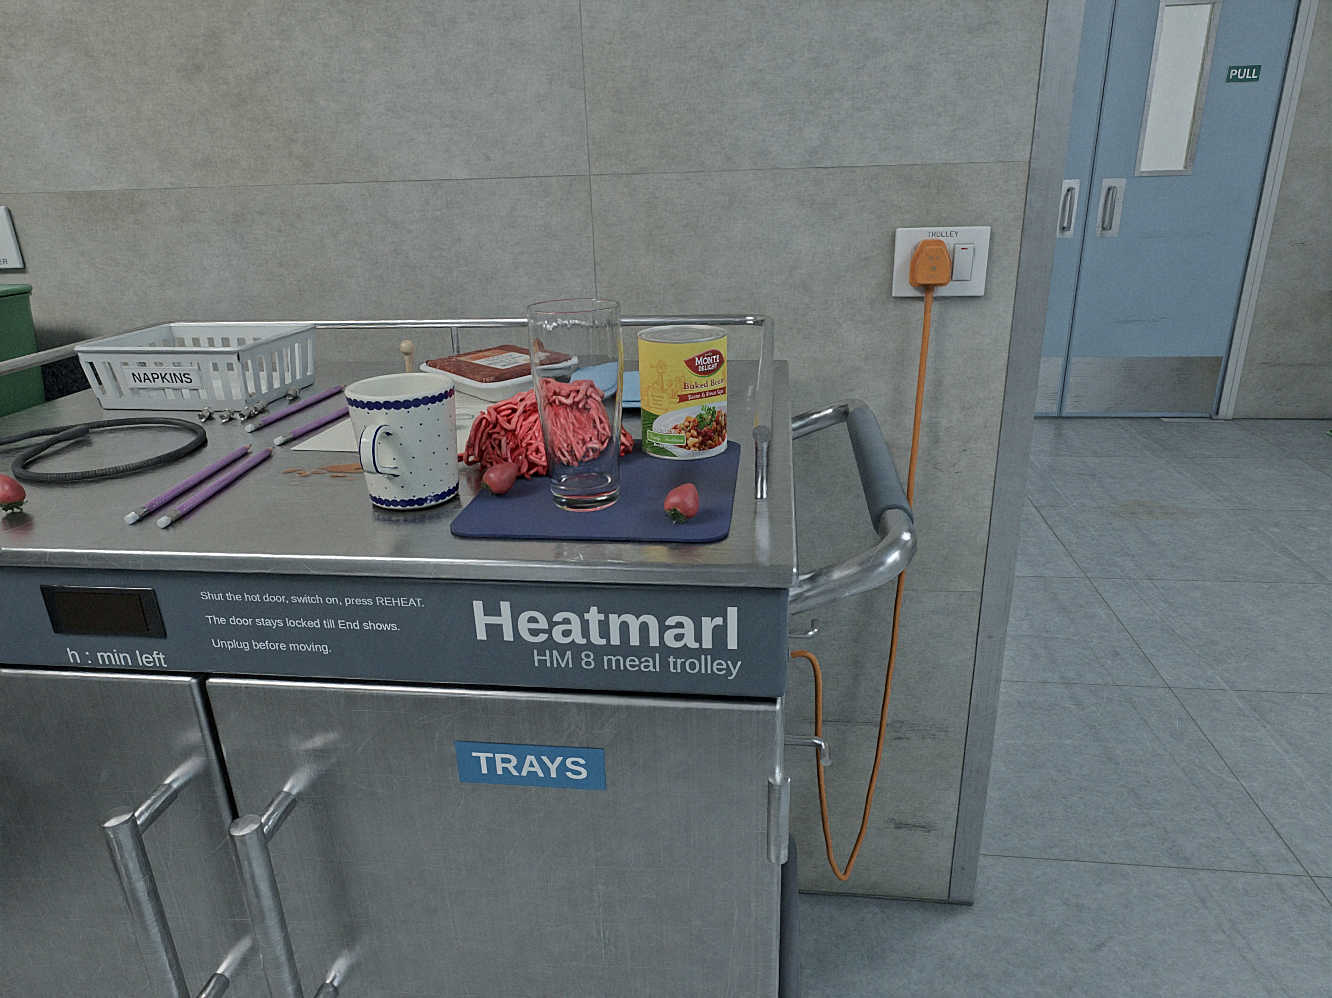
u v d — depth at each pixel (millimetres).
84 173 1245
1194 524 3009
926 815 1455
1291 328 3994
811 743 814
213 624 623
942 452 1234
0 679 666
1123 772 1817
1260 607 2452
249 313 1289
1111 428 4086
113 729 670
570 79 1121
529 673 604
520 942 697
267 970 656
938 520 1270
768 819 614
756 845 633
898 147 1102
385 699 628
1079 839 1644
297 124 1184
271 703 642
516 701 614
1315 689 2074
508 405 729
